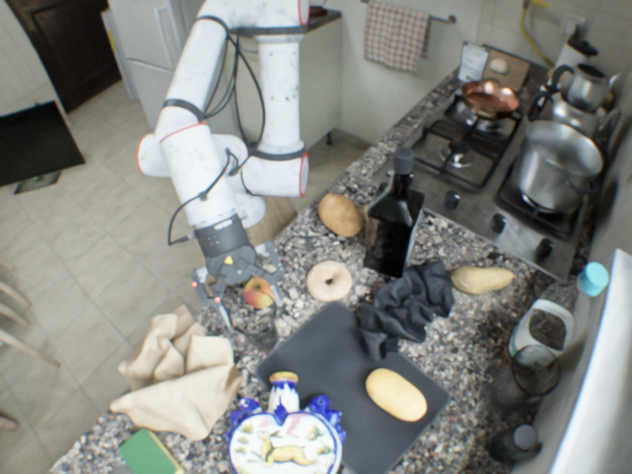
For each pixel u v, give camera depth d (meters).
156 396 0.511
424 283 0.703
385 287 0.705
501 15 1.326
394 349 0.621
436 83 1.772
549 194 0.758
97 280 1.840
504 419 0.561
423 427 0.561
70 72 2.779
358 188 0.900
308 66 1.816
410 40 1.608
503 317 0.681
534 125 0.807
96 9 2.660
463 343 0.653
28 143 2.122
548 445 0.435
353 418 0.576
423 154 0.966
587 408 0.360
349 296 0.722
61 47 2.586
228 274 0.582
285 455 0.502
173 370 0.602
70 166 2.368
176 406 0.517
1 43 2.038
